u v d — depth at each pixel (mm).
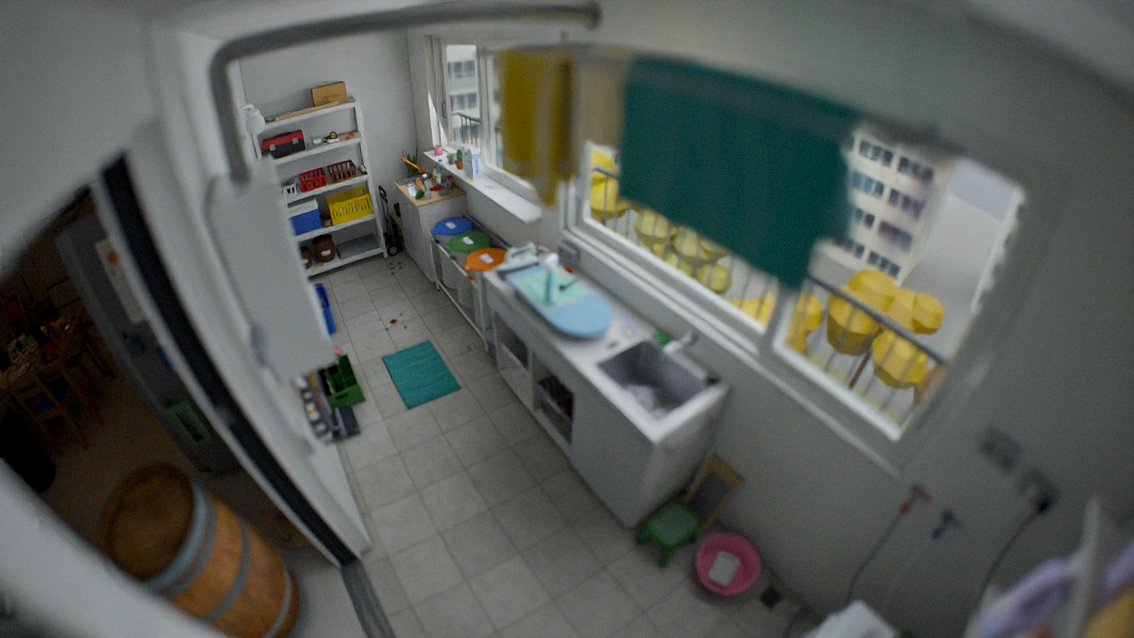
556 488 2250
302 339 1432
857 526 1262
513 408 2724
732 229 867
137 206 742
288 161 3567
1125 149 267
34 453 1580
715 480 1900
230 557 1131
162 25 714
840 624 878
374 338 3274
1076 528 441
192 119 1039
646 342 1962
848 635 822
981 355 796
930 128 594
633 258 2140
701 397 1661
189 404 1768
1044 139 482
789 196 717
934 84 699
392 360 3062
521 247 2368
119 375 2757
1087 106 337
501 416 2670
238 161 1169
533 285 2188
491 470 2346
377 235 4447
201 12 813
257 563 1264
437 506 2147
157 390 1698
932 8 588
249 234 1154
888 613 1130
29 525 165
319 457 1694
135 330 1513
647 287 2000
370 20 1181
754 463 1703
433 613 1659
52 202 334
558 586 1792
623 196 1116
